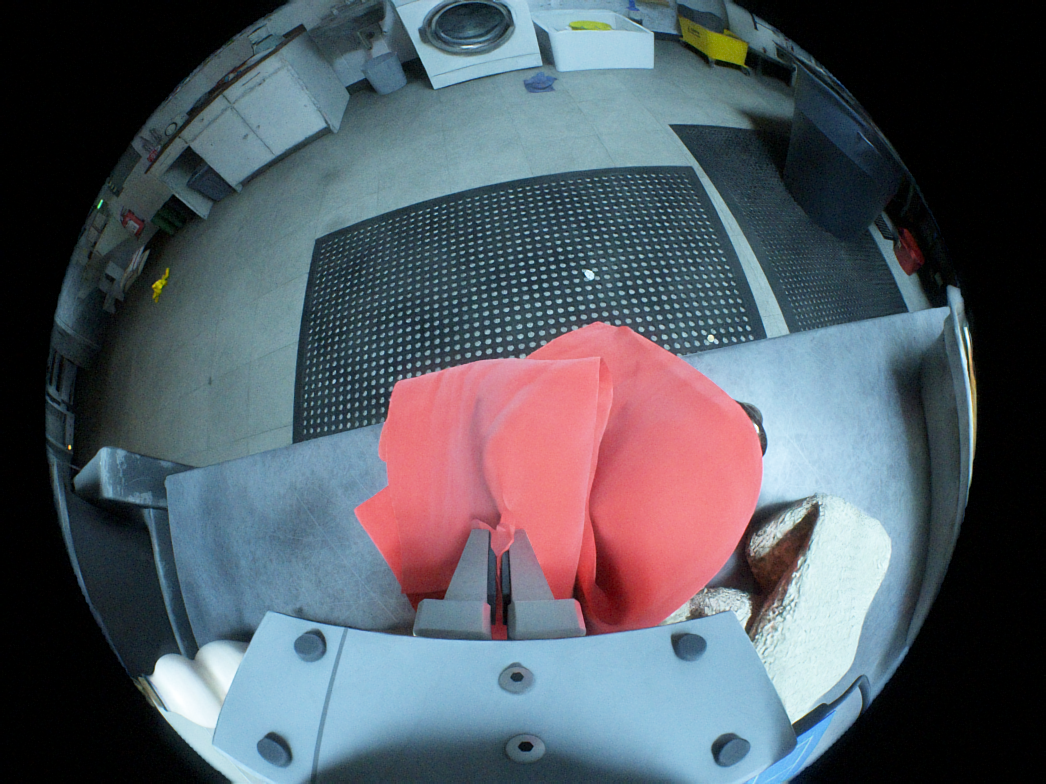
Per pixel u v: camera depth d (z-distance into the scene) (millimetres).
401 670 52
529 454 129
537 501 124
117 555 164
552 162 1231
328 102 1455
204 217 1741
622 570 124
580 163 1208
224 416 1268
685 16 1012
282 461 227
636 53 1223
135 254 1892
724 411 134
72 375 2329
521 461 127
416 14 924
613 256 1089
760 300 981
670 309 1020
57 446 1445
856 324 174
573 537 126
